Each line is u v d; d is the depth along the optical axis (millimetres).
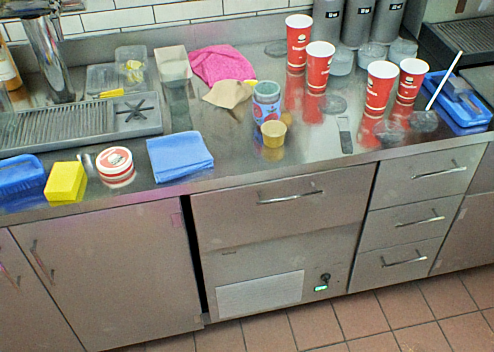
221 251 1461
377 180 1364
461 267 1882
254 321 1890
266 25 1662
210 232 1357
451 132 1317
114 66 1607
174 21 1602
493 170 1461
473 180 1475
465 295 1954
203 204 1265
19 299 1380
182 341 1836
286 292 1718
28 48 1530
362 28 1604
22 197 1173
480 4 1517
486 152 1389
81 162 1261
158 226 1288
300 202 1352
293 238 1498
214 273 1539
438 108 1398
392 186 1401
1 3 1192
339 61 1502
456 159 1377
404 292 1969
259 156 1263
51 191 1138
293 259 1585
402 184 1405
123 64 1615
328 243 1564
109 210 1201
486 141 1344
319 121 1365
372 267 1721
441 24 1647
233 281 1599
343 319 1888
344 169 1292
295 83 1509
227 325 1881
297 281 1689
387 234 1584
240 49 1670
